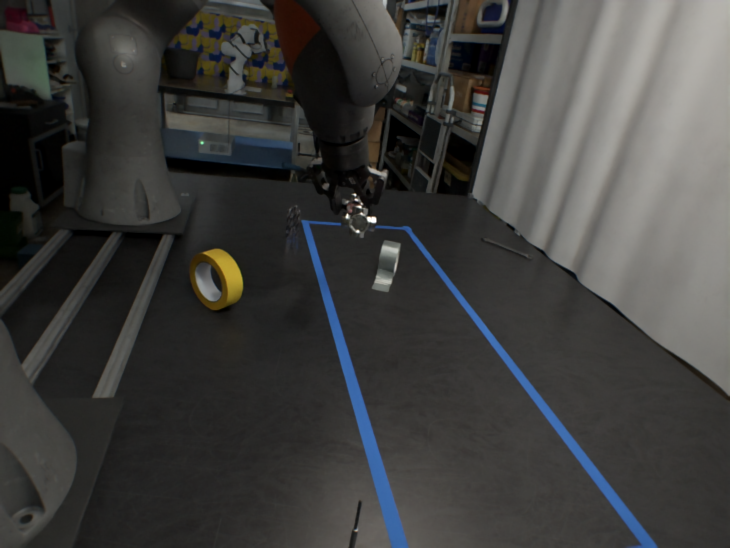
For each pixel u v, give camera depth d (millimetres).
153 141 1136
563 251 1381
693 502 653
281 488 581
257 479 587
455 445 686
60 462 503
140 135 1100
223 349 810
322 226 1403
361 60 544
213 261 869
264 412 691
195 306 918
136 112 1063
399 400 757
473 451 680
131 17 1072
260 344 838
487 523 577
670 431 782
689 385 914
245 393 721
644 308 1093
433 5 3393
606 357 964
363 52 538
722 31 938
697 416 829
